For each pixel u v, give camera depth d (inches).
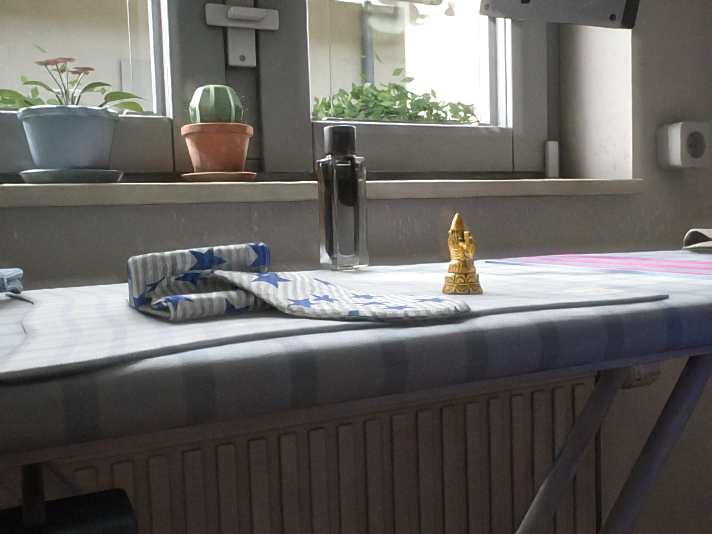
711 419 44.94
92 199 27.49
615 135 41.93
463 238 17.14
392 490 31.34
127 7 34.58
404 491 31.40
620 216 40.75
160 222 29.60
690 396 22.90
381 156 39.74
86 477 25.59
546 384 34.83
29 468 10.90
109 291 20.71
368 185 32.60
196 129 30.84
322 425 29.72
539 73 44.22
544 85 44.44
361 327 12.61
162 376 10.20
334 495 30.12
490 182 35.54
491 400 33.26
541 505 24.69
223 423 11.07
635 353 14.26
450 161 41.71
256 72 37.12
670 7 41.66
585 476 36.00
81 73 30.38
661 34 41.45
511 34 43.22
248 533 28.54
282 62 36.97
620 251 40.88
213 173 30.75
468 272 16.98
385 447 31.08
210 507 27.81
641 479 22.29
